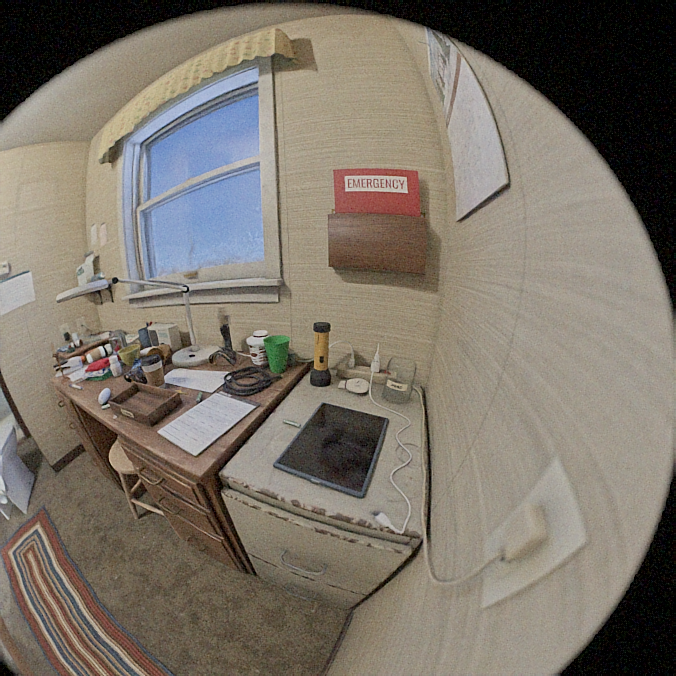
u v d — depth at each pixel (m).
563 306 0.087
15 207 0.436
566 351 0.088
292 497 0.376
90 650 0.302
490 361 0.236
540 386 0.123
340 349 0.778
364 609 0.477
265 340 0.727
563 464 0.078
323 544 0.368
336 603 0.582
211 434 0.486
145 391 0.653
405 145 0.361
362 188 0.470
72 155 0.570
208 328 0.976
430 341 0.633
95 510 0.988
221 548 0.610
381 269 0.557
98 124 0.471
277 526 0.399
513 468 0.143
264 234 0.669
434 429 0.483
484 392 0.245
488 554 0.124
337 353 0.790
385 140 0.375
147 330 1.050
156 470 0.487
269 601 0.695
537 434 0.118
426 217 0.464
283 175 0.549
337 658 0.403
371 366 0.698
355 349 0.755
